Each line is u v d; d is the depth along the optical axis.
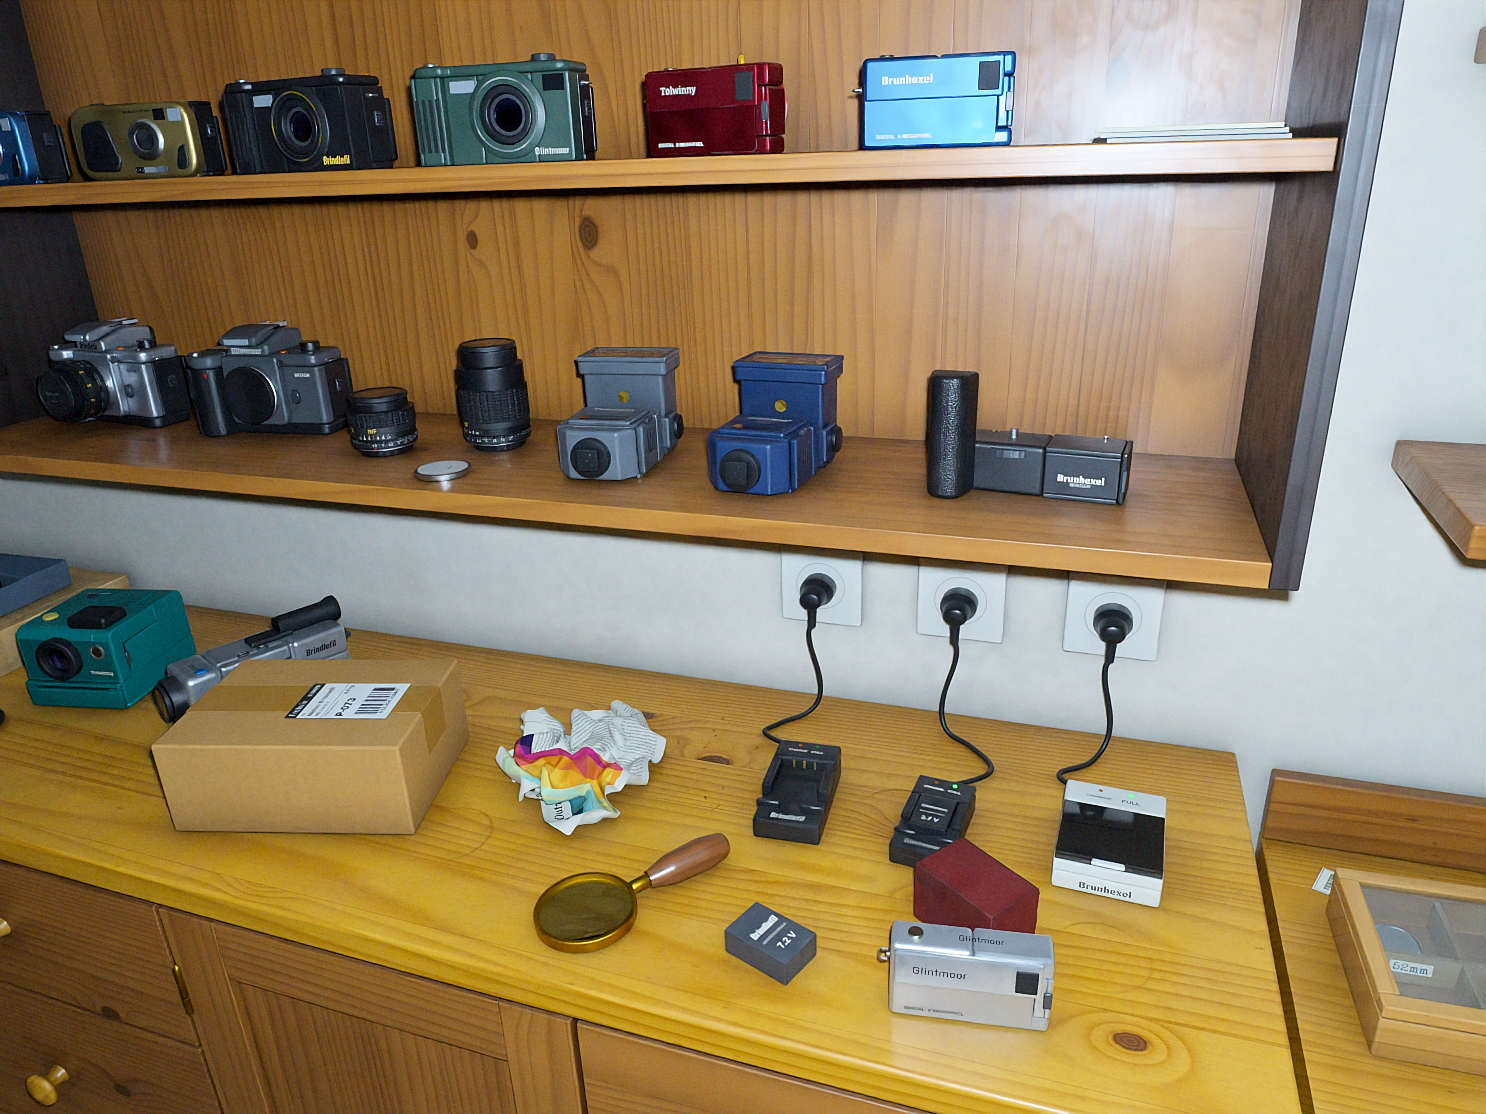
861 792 0.911
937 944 0.653
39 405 1.154
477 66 0.788
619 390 0.895
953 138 0.700
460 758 0.985
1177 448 0.860
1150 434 0.863
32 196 0.883
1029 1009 0.652
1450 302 0.766
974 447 0.775
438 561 1.190
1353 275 0.567
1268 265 0.764
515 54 0.926
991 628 0.977
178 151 0.923
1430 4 0.706
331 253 1.071
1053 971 0.638
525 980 0.720
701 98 0.723
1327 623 0.882
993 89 0.679
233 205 1.090
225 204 1.093
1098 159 0.599
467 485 0.851
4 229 1.097
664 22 0.872
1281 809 0.935
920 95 0.692
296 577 1.277
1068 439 0.774
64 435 1.068
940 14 0.800
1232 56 0.746
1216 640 0.920
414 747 0.875
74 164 1.142
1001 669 1.002
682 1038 0.687
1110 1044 0.647
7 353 1.114
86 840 0.881
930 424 0.764
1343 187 0.553
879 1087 0.643
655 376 0.882
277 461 0.941
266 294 1.118
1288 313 0.664
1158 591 0.910
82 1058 0.999
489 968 0.729
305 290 1.099
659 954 0.735
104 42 1.069
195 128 0.922
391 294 1.064
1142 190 0.798
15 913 0.938
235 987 0.865
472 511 0.832
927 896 0.741
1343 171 0.551
